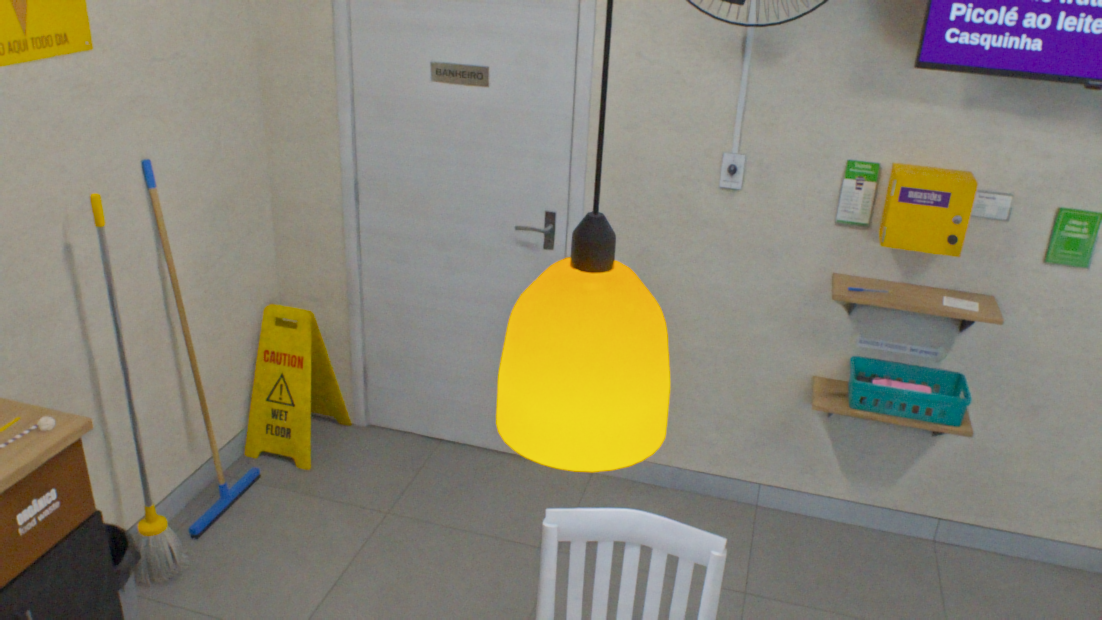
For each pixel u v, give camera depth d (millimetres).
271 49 3254
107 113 2597
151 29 2717
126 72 2644
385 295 3540
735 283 3122
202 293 3176
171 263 2894
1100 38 2380
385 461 3591
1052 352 2916
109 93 2592
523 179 3188
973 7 2436
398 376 3678
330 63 3213
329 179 3401
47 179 2420
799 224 2980
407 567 3029
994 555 3234
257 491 3367
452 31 3046
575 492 3466
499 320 3443
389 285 3517
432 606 2867
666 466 3485
